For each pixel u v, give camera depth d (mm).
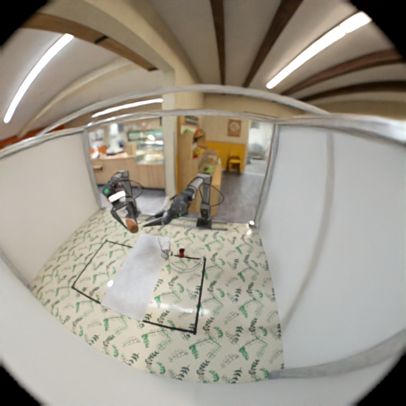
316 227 417
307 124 423
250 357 351
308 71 1257
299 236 528
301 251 491
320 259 360
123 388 90
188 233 1084
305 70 1272
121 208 725
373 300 98
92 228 1044
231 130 4570
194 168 2317
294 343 306
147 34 605
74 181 940
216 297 643
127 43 605
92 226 1067
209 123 4581
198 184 765
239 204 3130
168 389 154
